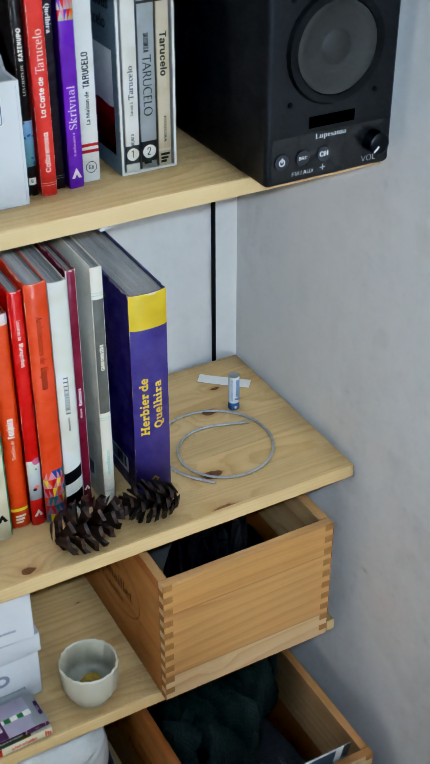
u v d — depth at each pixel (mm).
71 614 1494
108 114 1066
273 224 1390
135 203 1029
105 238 1284
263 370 1521
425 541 1276
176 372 1526
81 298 1171
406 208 1139
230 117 1062
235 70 1030
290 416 1439
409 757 1449
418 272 1151
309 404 1432
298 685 1568
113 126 1063
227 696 1495
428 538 1269
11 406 1173
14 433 1192
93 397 1225
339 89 1022
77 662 1388
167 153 1089
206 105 1099
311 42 986
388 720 1473
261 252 1437
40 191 1043
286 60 984
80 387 1198
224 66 1046
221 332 1552
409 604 1345
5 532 1239
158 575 1288
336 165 1068
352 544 1431
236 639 1382
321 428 1421
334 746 1516
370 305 1246
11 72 987
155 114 1062
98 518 1205
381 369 1261
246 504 1296
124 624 1445
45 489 1241
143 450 1274
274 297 1438
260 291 1468
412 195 1125
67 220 1002
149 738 1488
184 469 1348
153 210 1042
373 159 1086
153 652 1367
